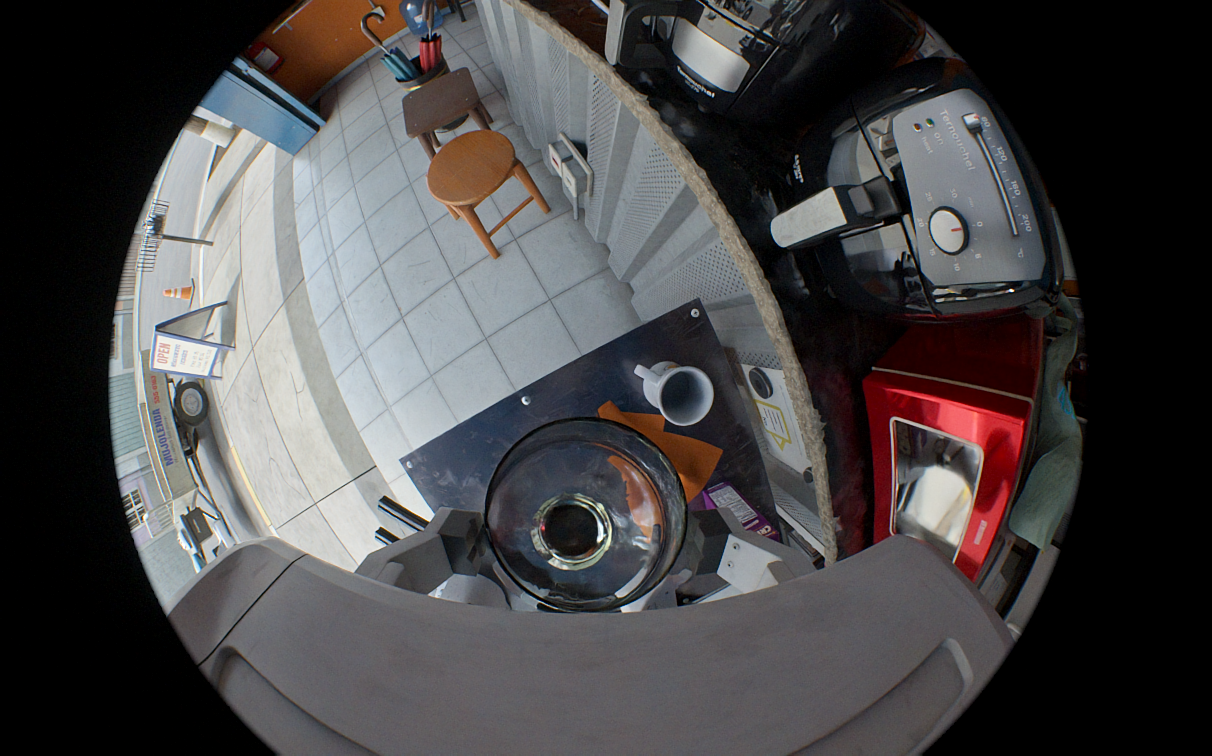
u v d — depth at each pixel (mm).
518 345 1268
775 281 309
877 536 355
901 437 274
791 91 163
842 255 234
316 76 603
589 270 1238
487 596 527
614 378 553
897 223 143
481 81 1013
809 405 337
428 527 78
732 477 600
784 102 187
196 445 1067
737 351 562
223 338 1072
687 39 154
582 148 711
